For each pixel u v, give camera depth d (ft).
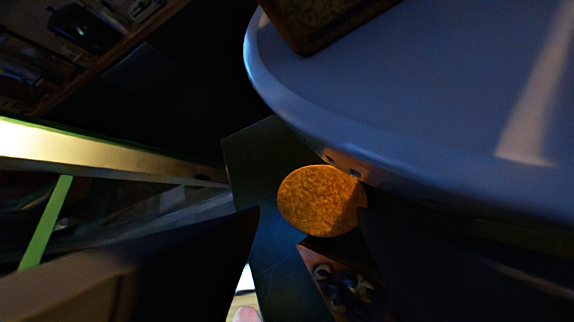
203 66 4.552
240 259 0.214
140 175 0.653
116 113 5.136
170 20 3.452
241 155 0.742
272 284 0.478
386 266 0.192
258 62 0.264
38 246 0.361
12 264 7.539
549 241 0.321
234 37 4.127
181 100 5.232
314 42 0.210
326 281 0.362
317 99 0.188
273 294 0.467
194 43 3.979
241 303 1.161
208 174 0.955
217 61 4.511
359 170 0.202
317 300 0.423
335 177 0.458
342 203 0.421
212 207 1.649
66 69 4.915
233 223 0.200
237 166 0.723
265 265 0.507
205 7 3.414
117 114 5.178
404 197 0.250
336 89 0.185
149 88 4.579
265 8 0.176
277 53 0.262
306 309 0.424
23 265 0.334
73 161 0.490
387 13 0.203
